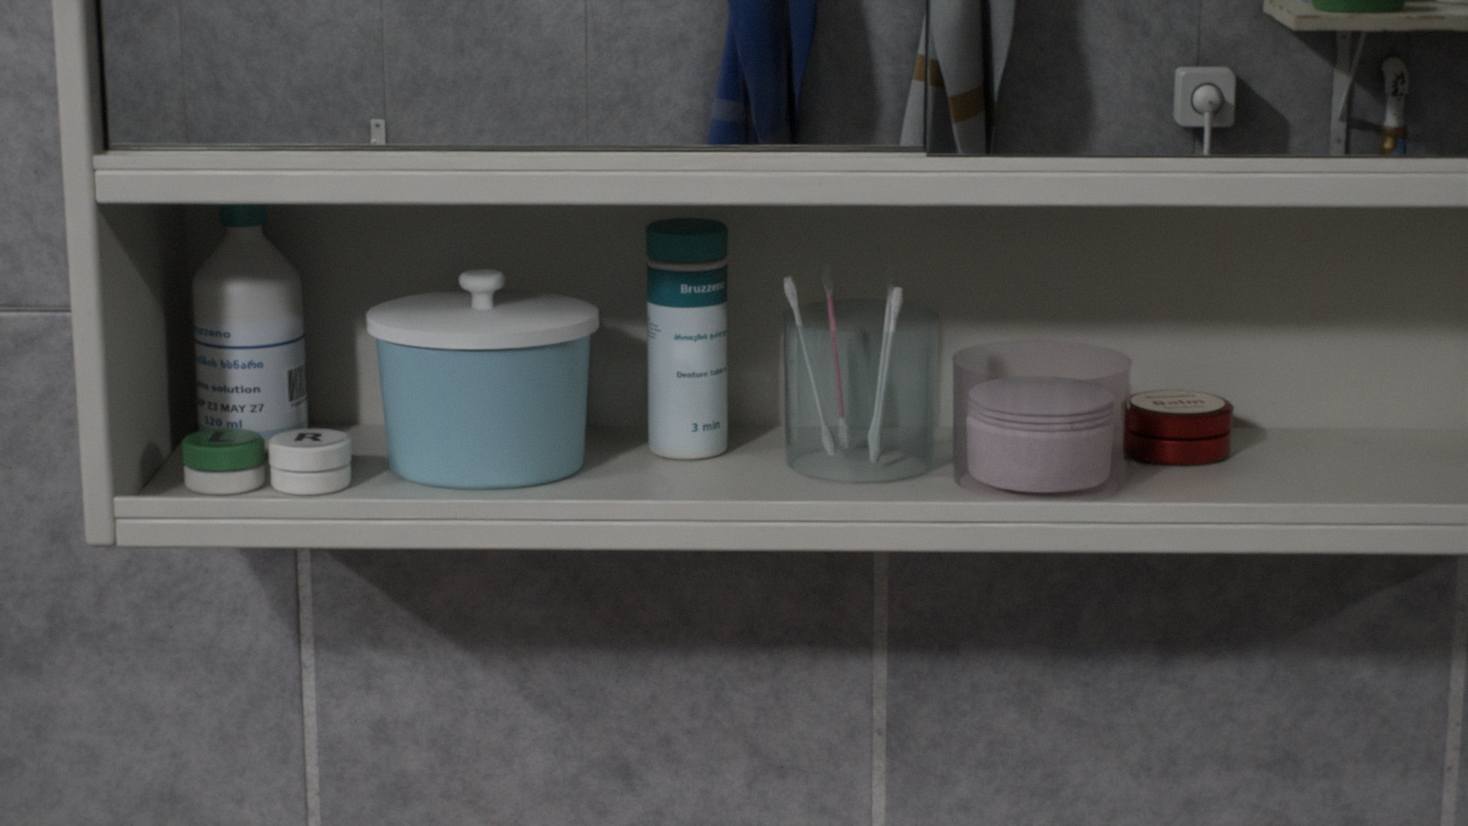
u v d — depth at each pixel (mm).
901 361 1152
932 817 1210
